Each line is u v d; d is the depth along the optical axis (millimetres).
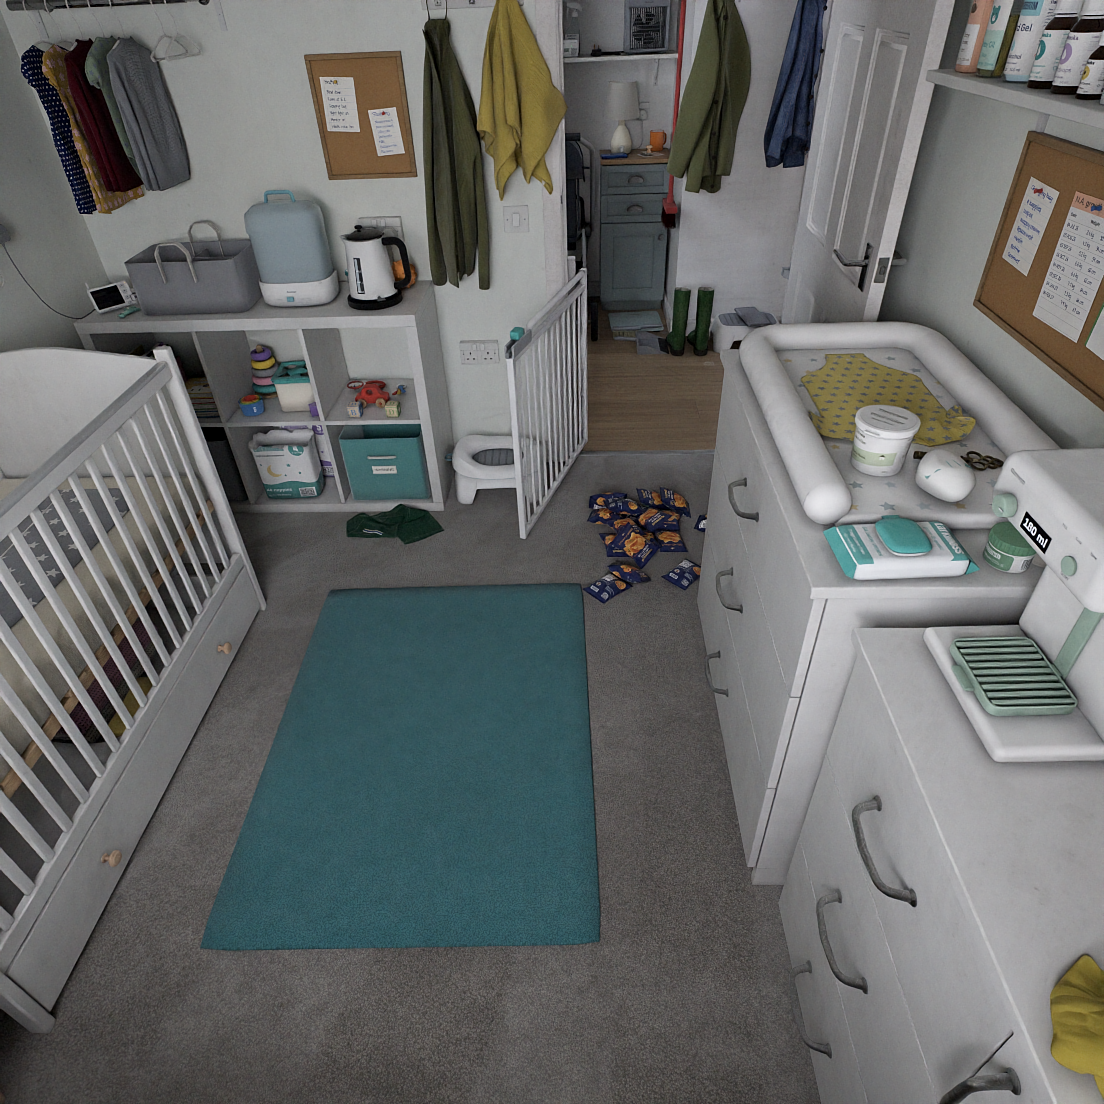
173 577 2273
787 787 1376
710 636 1996
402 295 2486
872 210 1761
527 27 2118
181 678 1897
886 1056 956
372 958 1508
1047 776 831
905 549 1040
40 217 2335
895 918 925
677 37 3782
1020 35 1124
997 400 1338
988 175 1517
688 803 1765
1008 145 1445
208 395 2591
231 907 1594
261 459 2718
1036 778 829
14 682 1428
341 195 2464
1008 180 1446
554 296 2452
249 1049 1385
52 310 2385
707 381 3618
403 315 2333
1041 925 702
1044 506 752
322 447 2865
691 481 2900
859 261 1783
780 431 1314
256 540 2692
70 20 2190
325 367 2594
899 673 961
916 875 865
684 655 2153
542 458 2762
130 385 1900
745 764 1566
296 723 1992
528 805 1766
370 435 2970
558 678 2087
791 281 2535
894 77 1643
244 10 2160
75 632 1517
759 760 1439
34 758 1429
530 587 2408
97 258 2607
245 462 2745
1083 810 796
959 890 742
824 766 1197
